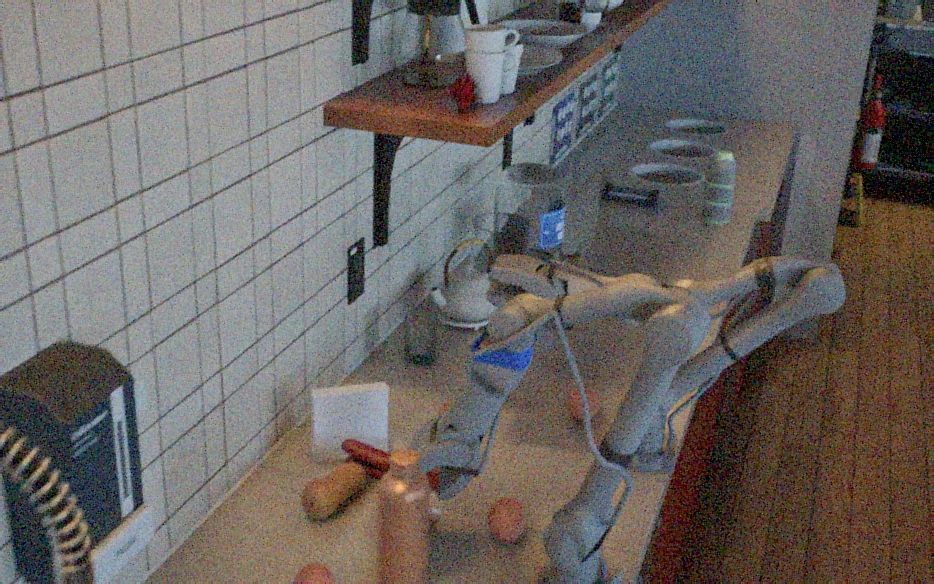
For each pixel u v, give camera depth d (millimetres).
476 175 2785
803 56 4074
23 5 1171
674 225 3079
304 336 1980
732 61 4165
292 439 1960
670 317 1354
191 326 1603
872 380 4181
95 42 1292
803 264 1768
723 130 4105
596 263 2793
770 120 4198
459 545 1695
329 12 1854
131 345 1466
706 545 3185
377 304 2287
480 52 1901
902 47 5857
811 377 4184
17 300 1242
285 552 1663
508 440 1985
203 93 1529
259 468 1870
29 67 1195
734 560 3125
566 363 2275
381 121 1863
